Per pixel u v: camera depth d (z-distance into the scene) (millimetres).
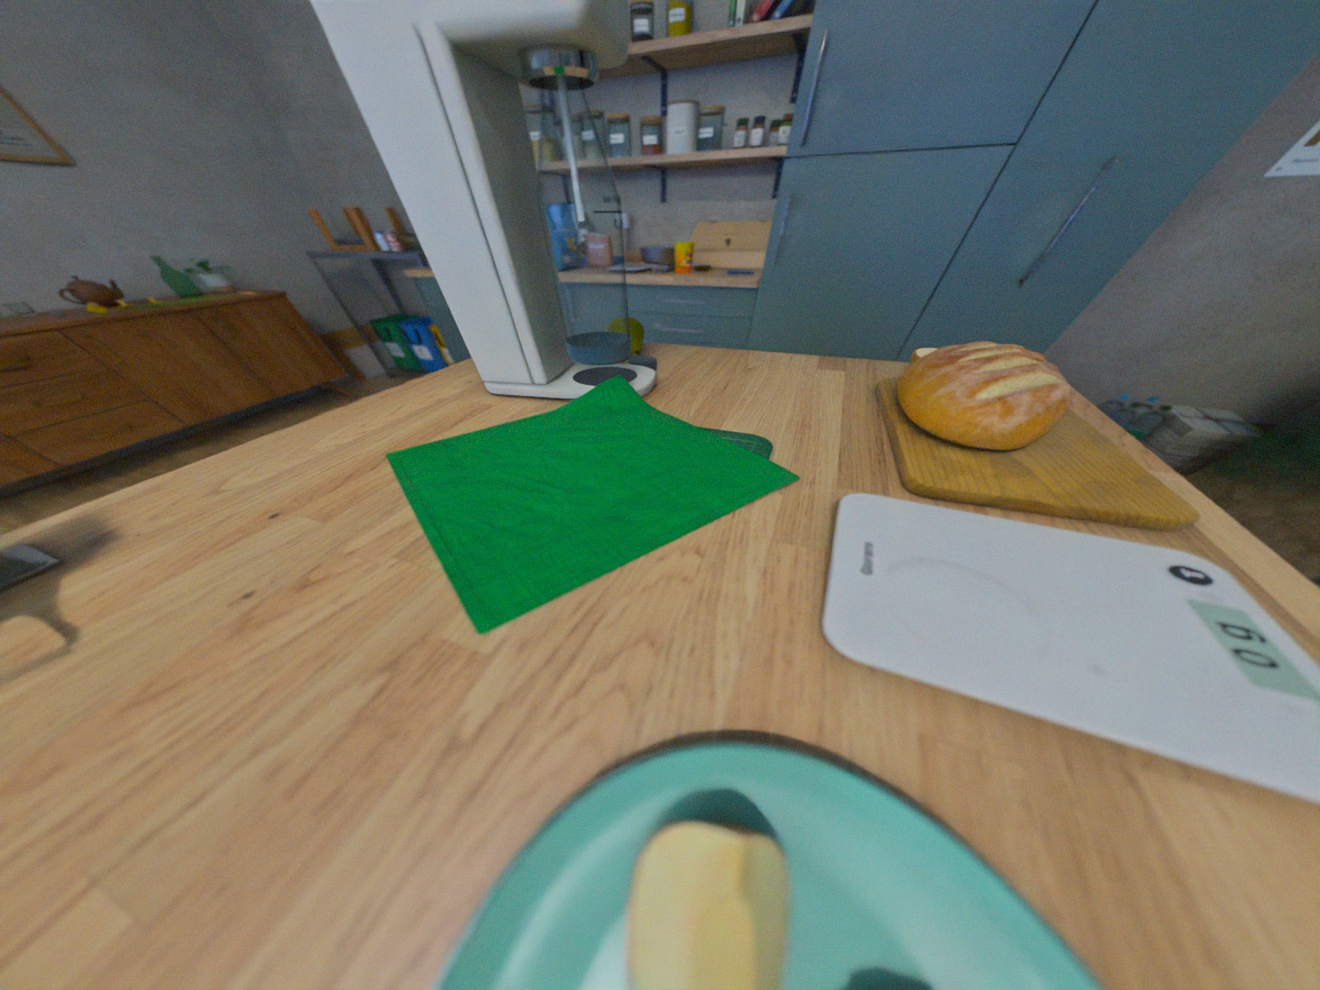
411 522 299
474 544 276
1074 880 134
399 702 187
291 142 2131
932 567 232
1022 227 1105
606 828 139
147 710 186
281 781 161
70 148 1577
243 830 149
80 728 180
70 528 300
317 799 156
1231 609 204
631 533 283
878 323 1422
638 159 1513
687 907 111
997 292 1239
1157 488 293
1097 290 1159
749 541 275
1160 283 1468
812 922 123
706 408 466
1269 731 157
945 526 262
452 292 408
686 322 1680
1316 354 1482
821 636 212
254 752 170
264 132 2056
